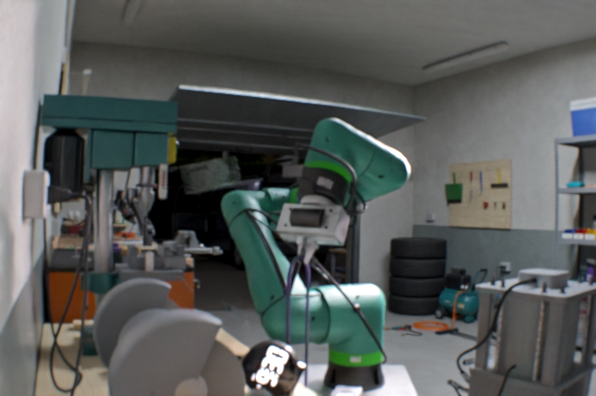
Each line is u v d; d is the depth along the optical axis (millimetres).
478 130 5326
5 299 525
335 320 1105
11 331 550
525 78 4691
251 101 4135
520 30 4027
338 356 1160
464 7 3678
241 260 9344
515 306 1840
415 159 6325
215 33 4525
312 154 1039
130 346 516
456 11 3779
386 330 4730
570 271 4167
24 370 658
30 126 847
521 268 4722
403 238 5856
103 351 756
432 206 6013
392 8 3836
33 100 859
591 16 3443
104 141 1092
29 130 832
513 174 4865
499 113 5037
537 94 4557
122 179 4742
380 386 1158
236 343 1245
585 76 4012
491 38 4329
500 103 5020
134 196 3135
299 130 5073
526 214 4697
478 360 1943
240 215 1332
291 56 5274
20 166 712
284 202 1423
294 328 1068
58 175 1041
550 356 1653
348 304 1132
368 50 4985
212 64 5166
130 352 514
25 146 777
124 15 3833
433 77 5882
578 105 3776
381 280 6120
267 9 3946
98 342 753
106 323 761
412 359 3723
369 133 5343
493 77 5100
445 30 4247
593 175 3971
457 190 5517
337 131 1046
